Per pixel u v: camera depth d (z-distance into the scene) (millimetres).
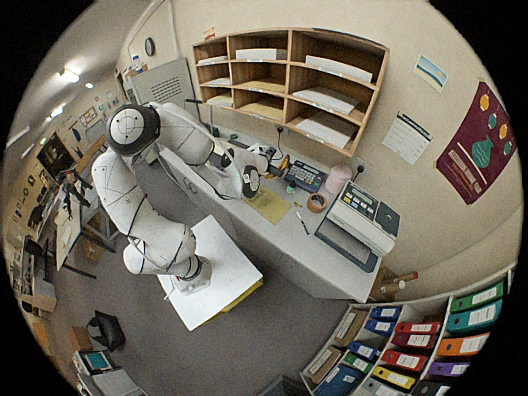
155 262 316
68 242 705
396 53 206
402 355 240
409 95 301
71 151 2646
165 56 896
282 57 369
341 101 432
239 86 539
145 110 192
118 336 731
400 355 251
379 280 957
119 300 1082
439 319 258
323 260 626
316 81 552
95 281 1124
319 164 944
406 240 759
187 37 624
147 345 849
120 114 153
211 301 565
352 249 591
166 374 675
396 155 533
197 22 477
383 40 198
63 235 738
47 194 1740
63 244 673
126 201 241
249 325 1128
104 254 1385
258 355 948
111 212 224
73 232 787
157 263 320
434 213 491
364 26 195
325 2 175
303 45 323
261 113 615
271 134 1027
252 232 871
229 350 970
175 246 330
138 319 1012
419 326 281
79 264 1183
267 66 612
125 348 722
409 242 744
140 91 721
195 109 1283
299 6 245
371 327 653
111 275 1241
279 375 805
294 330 1088
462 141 186
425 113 291
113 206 221
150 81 731
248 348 991
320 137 508
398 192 641
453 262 399
